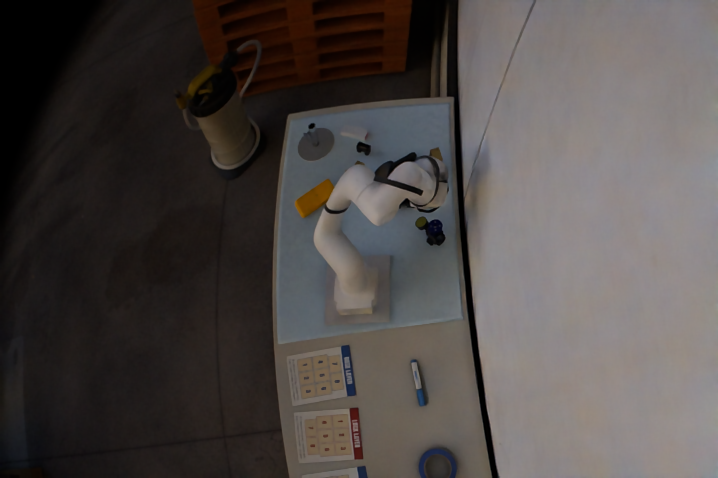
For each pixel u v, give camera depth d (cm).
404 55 215.8
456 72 155.7
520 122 81.0
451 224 146.3
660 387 47.0
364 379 131.5
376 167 138.1
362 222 135.2
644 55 40.3
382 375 133.8
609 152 50.3
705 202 36.4
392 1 169.2
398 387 135.3
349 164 134.5
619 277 52.2
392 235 138.7
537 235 77.7
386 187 94.9
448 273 144.5
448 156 147.9
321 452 123.7
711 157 34.6
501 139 95.5
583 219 59.3
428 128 145.9
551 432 83.6
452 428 140.1
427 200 110.8
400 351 136.6
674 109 37.8
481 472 141.8
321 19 161.0
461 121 148.4
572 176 60.9
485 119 110.1
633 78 43.0
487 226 115.9
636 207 46.6
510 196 91.9
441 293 143.1
